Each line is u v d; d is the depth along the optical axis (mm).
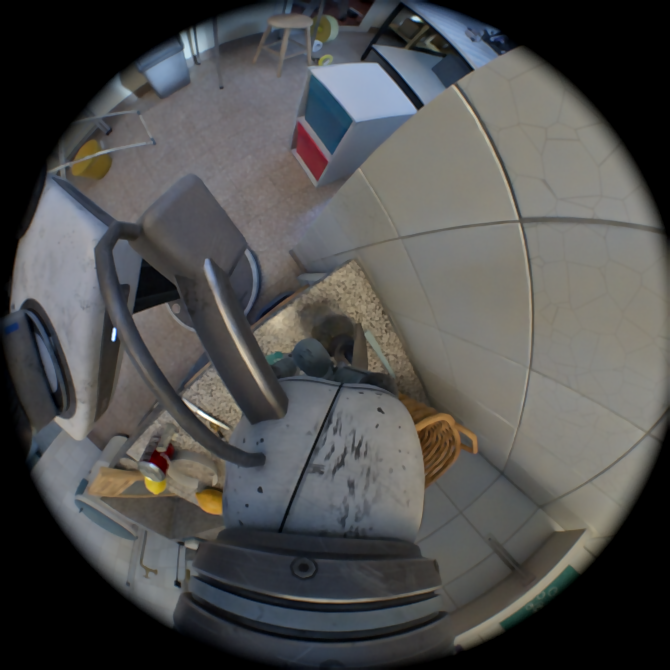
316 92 386
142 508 406
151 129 467
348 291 346
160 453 261
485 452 374
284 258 1085
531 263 95
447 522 316
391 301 373
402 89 846
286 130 816
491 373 215
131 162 511
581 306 69
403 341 459
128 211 638
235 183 852
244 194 893
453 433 320
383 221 223
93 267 71
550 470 150
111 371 125
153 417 463
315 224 436
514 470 264
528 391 159
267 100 681
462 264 162
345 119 437
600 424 65
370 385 62
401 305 345
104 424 856
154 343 940
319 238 486
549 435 142
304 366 95
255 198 922
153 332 922
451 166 99
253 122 729
